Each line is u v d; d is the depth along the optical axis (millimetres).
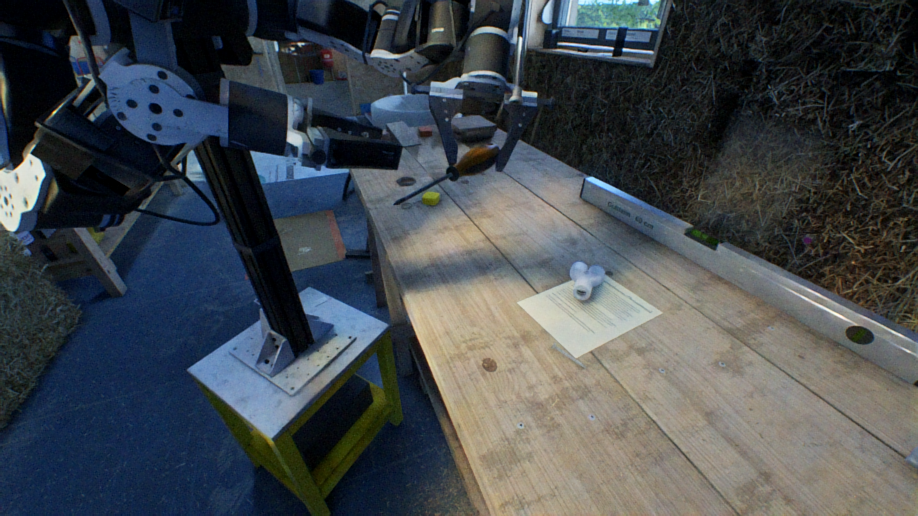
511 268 628
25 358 1341
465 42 458
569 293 569
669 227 666
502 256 659
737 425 386
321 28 554
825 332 489
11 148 351
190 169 3265
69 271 1701
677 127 1887
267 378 793
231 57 559
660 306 543
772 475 344
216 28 484
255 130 302
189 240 2224
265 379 802
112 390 1332
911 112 1145
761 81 1501
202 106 274
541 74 2861
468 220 776
